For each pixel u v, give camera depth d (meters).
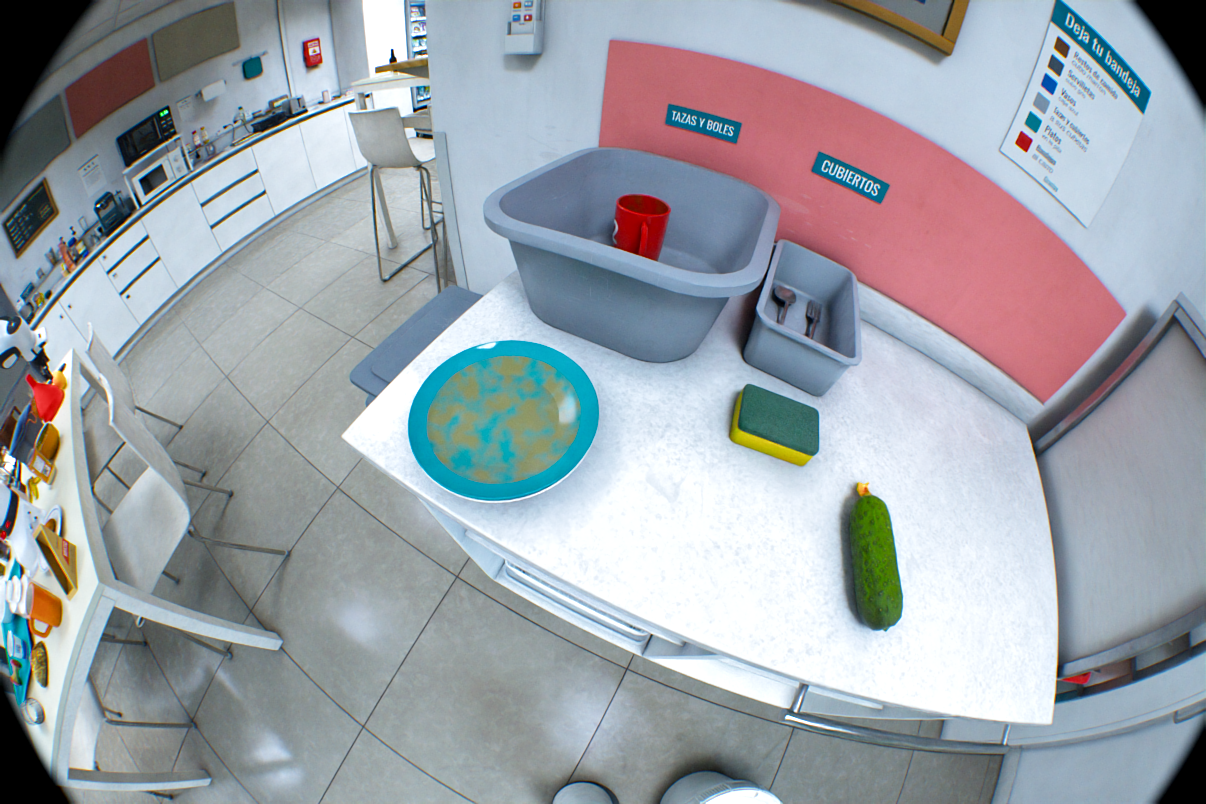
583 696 0.921
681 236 0.591
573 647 1.005
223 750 0.512
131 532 0.522
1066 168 0.207
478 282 0.986
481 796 0.697
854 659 0.268
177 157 1.148
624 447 0.379
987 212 0.341
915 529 0.351
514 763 0.776
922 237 0.433
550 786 0.747
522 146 0.627
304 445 1.258
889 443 0.422
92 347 0.482
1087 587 0.245
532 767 0.776
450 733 0.800
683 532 0.333
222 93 1.305
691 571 0.312
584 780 0.768
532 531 0.319
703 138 0.493
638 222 0.489
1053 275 0.321
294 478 1.171
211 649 0.650
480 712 0.854
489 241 0.856
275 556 0.988
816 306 0.573
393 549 1.098
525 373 0.403
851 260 0.527
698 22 0.353
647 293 0.352
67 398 0.392
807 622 0.289
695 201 0.543
